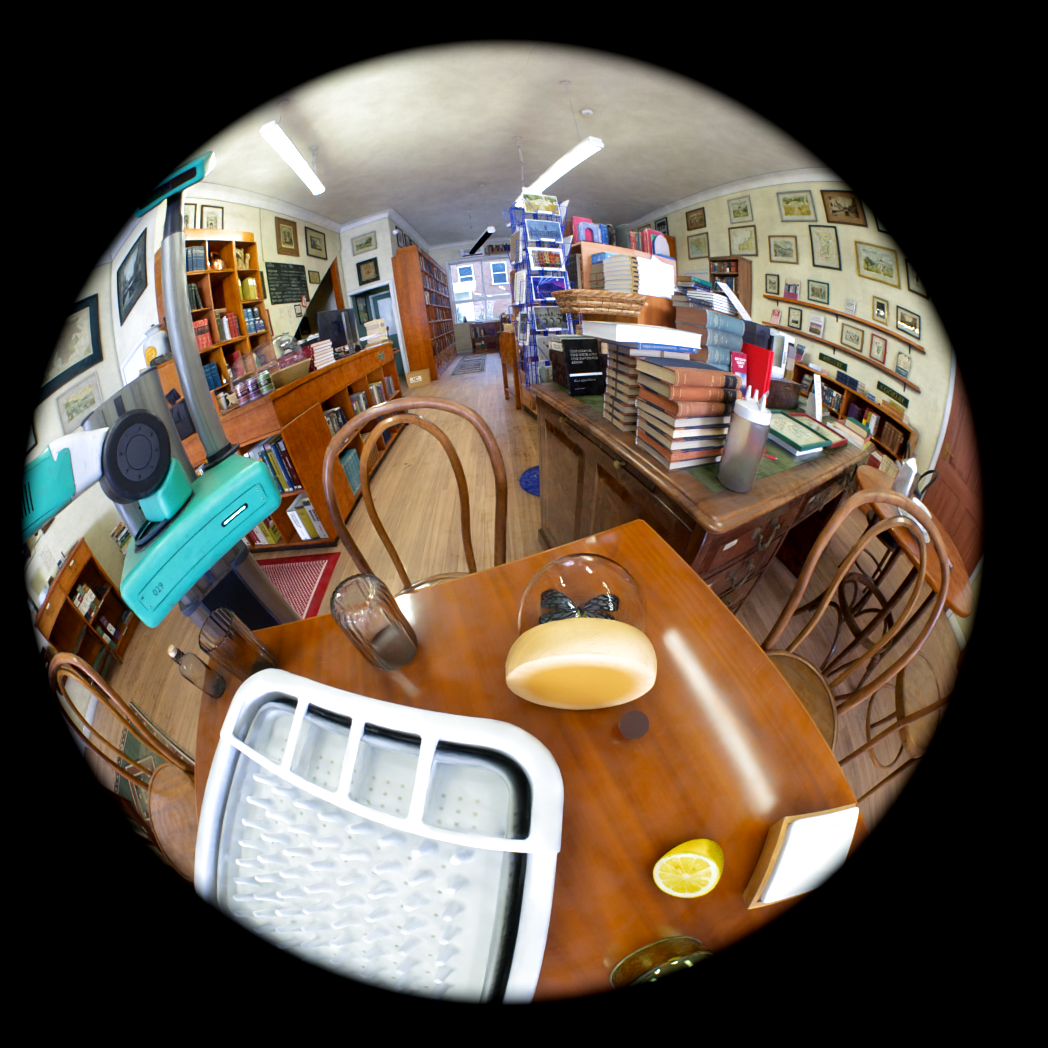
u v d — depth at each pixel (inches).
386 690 10.75
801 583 15.59
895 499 7.49
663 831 5.14
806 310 57.93
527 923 2.25
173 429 10.70
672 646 11.01
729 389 16.25
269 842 3.52
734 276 89.69
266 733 7.09
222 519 10.46
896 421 31.09
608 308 29.56
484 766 6.46
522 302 47.14
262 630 13.00
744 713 7.70
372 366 84.85
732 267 83.68
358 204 92.64
